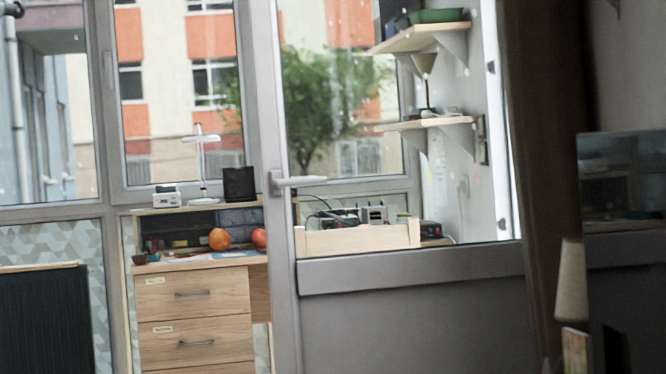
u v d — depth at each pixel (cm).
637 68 274.0
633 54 275.7
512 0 302.3
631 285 236.1
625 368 242.9
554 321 300.6
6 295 488.6
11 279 488.7
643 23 268.5
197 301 452.5
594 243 255.3
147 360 450.6
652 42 264.4
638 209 229.3
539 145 298.6
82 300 492.9
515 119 304.0
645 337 231.0
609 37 289.8
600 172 248.3
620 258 240.8
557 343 300.4
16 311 489.3
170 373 451.8
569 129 297.7
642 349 233.0
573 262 270.3
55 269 491.1
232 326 454.3
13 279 488.8
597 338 258.2
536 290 304.9
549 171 298.7
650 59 266.2
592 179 253.4
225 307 453.8
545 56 297.2
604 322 253.0
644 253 228.1
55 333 491.8
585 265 262.3
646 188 224.6
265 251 458.9
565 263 272.8
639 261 230.9
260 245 487.9
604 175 246.1
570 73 300.4
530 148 298.8
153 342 450.7
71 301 492.5
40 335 491.2
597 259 254.2
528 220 304.3
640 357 234.3
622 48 282.1
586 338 252.1
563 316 271.5
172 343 451.6
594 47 300.5
